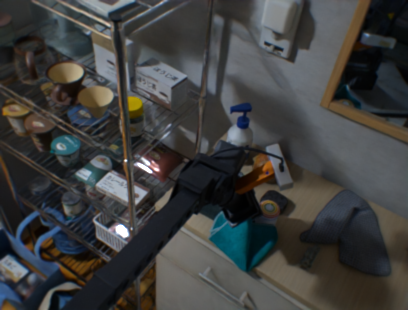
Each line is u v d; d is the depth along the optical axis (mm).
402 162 995
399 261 980
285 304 934
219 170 759
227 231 958
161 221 611
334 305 891
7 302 1794
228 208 839
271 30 968
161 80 1103
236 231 944
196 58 1177
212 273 1052
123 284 549
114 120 1614
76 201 1538
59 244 1895
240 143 1087
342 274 943
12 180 1583
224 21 1051
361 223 1032
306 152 1145
